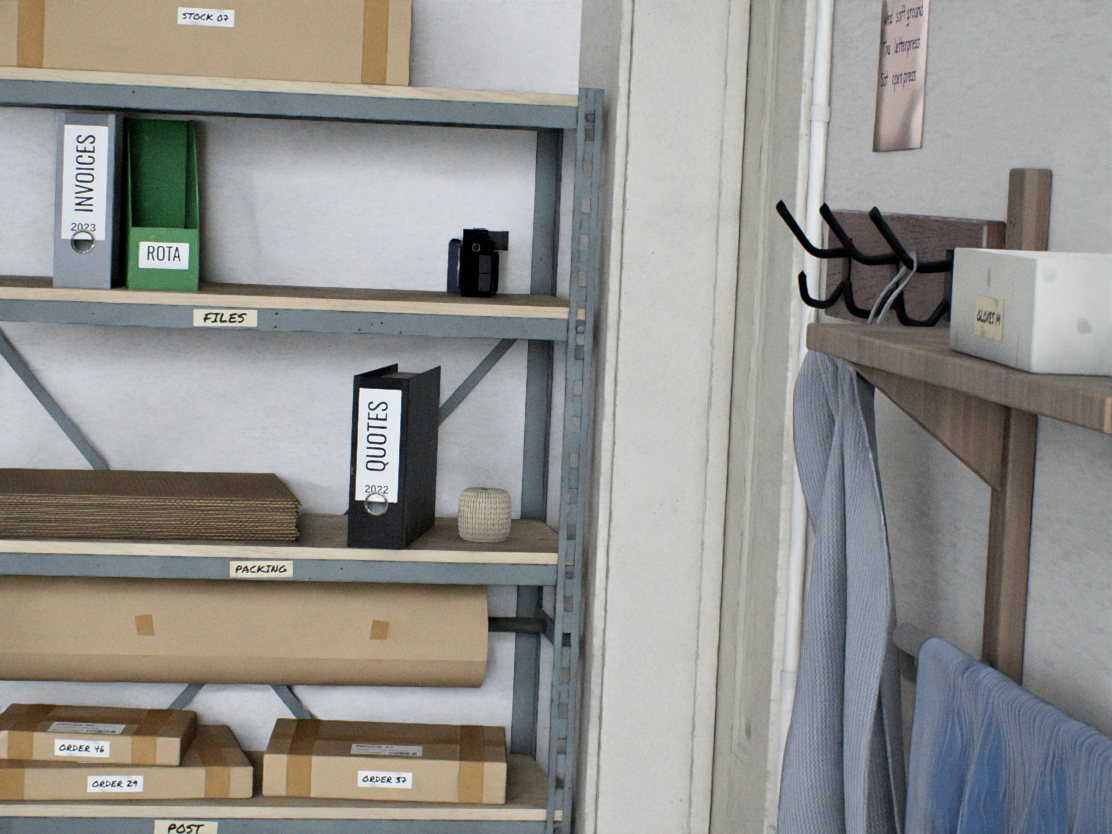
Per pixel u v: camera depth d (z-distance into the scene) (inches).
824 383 89.03
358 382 149.24
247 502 150.16
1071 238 78.33
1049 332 61.84
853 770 85.19
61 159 147.83
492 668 167.65
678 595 150.73
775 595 109.39
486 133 164.61
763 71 144.65
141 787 150.79
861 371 80.10
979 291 66.97
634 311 148.92
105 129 147.98
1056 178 79.75
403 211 164.29
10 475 155.92
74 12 145.50
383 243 164.29
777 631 109.42
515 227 165.39
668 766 151.54
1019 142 83.15
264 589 157.96
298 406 164.43
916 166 93.91
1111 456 74.65
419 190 164.32
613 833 151.42
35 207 161.06
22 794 149.31
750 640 144.35
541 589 165.38
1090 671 75.75
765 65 144.44
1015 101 83.64
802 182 107.89
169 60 146.81
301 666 157.92
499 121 148.89
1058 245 79.40
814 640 87.32
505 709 168.01
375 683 159.86
